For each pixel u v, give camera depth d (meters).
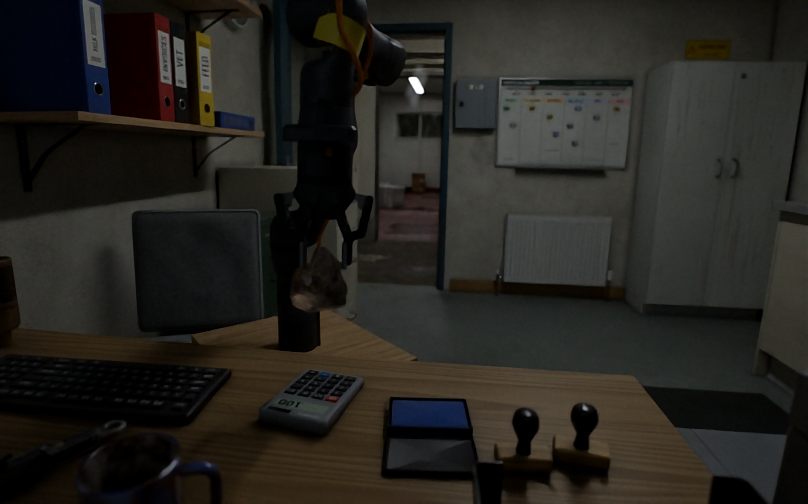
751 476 0.544
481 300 3.468
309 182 0.604
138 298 1.542
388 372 0.744
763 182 2.873
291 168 2.223
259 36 2.698
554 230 3.398
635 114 3.286
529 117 3.376
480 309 3.263
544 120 3.366
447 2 3.320
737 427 1.830
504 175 3.489
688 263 3.025
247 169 2.235
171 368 0.697
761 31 3.081
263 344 1.095
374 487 0.483
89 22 1.088
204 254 1.570
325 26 0.557
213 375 0.679
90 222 1.484
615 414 0.627
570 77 3.300
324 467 0.513
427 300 3.449
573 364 2.406
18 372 0.672
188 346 0.826
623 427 0.596
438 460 0.524
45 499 0.451
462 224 3.599
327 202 0.608
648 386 2.165
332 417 0.586
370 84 0.896
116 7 1.554
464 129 3.467
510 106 3.380
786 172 2.845
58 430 0.565
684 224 2.984
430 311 3.207
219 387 0.672
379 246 5.440
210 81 1.620
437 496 0.471
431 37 4.973
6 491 0.447
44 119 1.077
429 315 3.127
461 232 3.611
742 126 2.832
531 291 3.605
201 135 1.974
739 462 0.570
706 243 2.987
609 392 0.687
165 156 1.866
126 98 1.378
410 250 5.242
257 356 0.793
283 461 0.521
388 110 13.484
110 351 0.797
